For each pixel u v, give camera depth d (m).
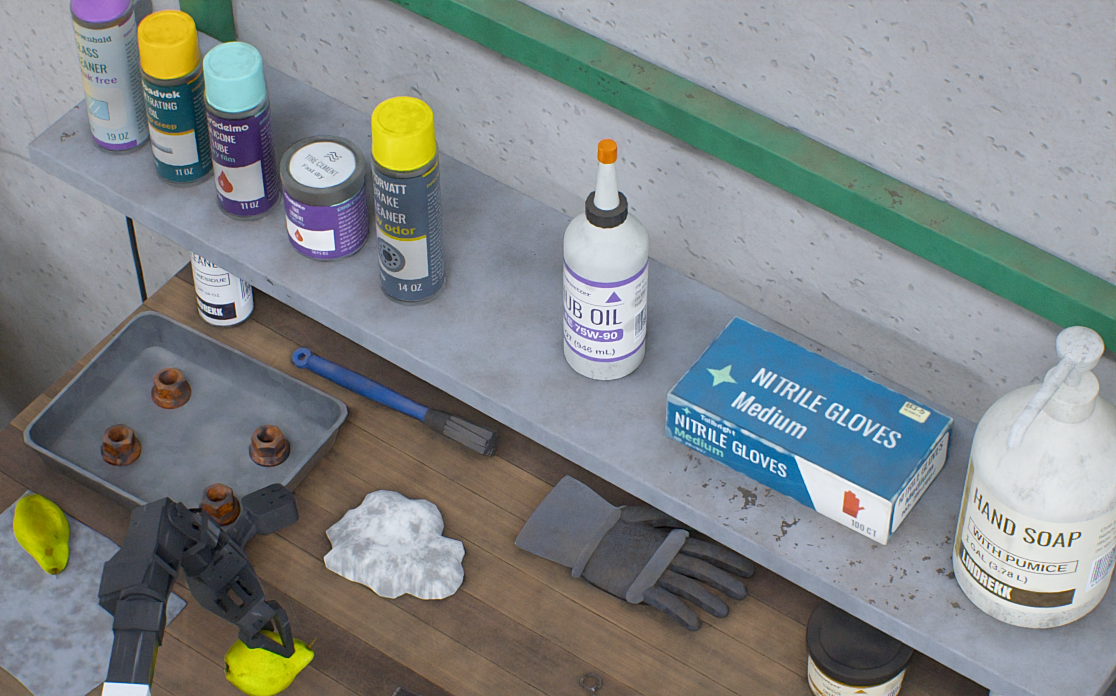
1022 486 2.295
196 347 3.125
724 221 2.717
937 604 2.446
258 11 2.978
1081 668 2.397
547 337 2.666
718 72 2.574
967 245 2.447
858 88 2.468
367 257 2.740
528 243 2.753
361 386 3.100
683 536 2.949
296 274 2.724
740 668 2.859
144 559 2.557
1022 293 2.440
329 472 3.040
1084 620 2.433
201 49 2.954
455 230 2.765
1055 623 2.417
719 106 2.570
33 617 2.901
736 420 2.510
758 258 2.722
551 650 2.875
